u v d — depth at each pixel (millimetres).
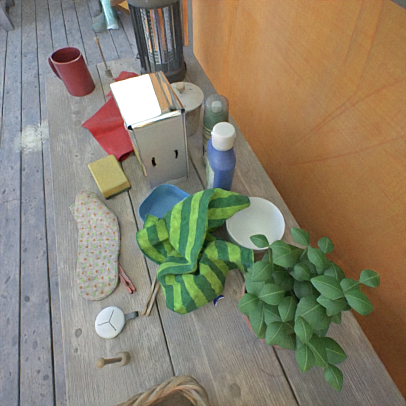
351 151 444
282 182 712
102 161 548
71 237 493
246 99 769
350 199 480
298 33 481
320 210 581
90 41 2497
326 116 476
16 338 1185
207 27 882
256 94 703
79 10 2827
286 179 686
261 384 371
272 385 370
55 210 524
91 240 481
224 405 359
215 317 417
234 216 479
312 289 278
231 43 750
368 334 549
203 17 889
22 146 1799
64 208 526
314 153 541
